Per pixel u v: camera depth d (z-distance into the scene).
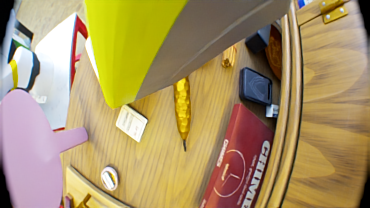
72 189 0.162
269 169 0.095
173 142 0.237
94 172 0.197
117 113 0.214
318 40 0.056
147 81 0.058
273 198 0.078
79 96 0.194
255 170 0.205
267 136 0.213
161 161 0.231
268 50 0.302
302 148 0.065
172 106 0.238
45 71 0.231
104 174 0.184
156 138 0.230
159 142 0.231
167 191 0.231
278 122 0.100
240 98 0.271
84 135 0.183
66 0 0.659
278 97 0.309
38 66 0.182
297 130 0.077
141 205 0.218
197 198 0.245
